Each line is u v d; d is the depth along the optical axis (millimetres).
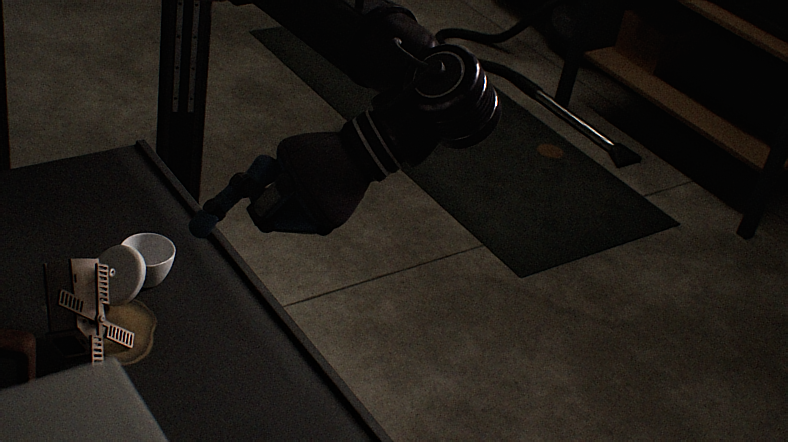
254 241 2647
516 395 2319
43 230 1125
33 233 1118
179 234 1153
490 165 3107
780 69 3359
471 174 3050
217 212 963
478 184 3011
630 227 2936
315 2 994
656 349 2518
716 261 2864
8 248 1092
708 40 3617
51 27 3447
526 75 3648
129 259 1036
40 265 1077
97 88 3164
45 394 934
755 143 3036
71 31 3443
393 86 932
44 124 2958
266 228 934
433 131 912
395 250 2700
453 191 2962
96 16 3558
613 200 3042
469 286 2619
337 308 2478
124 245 1047
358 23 946
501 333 2487
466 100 873
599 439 2243
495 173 3074
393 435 2170
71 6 3594
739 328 2632
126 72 3269
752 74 3309
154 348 1001
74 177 1213
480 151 3166
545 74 3676
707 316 2654
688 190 3156
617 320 2590
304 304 2473
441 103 872
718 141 3022
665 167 3252
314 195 892
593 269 2753
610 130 3401
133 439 905
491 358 2409
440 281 2619
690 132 3468
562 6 3737
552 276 2702
